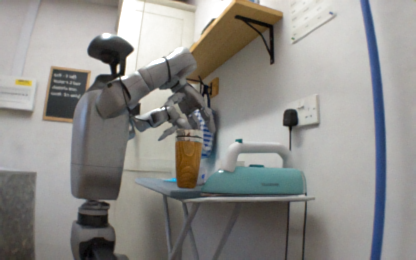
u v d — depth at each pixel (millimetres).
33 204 1574
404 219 487
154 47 1943
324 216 715
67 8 2306
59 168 2134
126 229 1712
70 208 2123
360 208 606
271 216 945
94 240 683
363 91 636
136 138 1817
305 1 868
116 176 713
